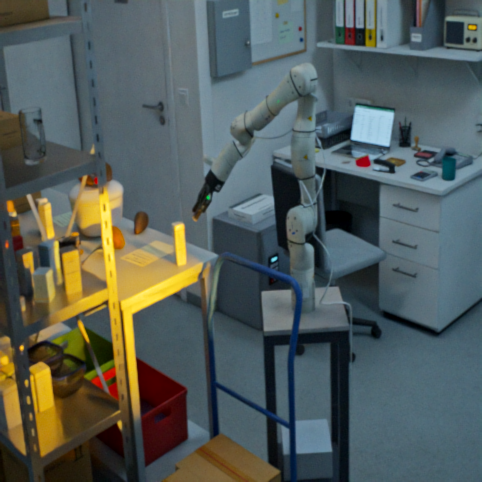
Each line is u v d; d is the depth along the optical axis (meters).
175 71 4.604
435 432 3.599
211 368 2.994
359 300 4.873
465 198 4.344
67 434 2.698
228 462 2.859
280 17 4.853
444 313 4.389
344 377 2.801
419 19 4.469
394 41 4.669
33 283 2.593
